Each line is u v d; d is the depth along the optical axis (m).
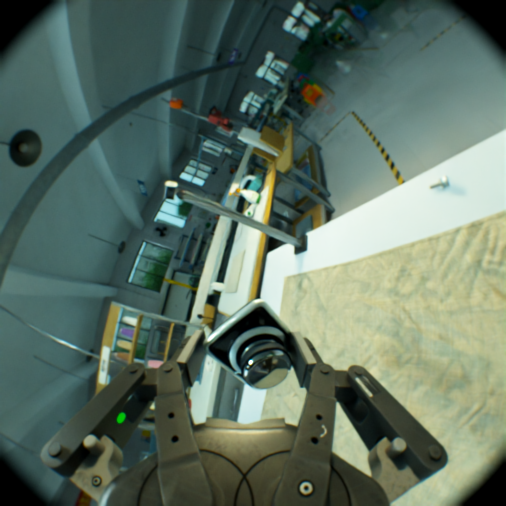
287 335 0.105
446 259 0.127
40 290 1.057
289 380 0.328
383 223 0.248
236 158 8.024
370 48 0.914
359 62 1.191
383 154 0.899
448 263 0.124
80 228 2.130
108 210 2.983
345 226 0.344
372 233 0.268
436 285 0.135
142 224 4.768
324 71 2.489
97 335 3.288
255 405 0.392
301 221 1.510
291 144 1.347
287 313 0.446
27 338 0.848
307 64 3.768
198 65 2.914
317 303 0.354
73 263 2.116
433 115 0.445
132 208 3.629
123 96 1.560
